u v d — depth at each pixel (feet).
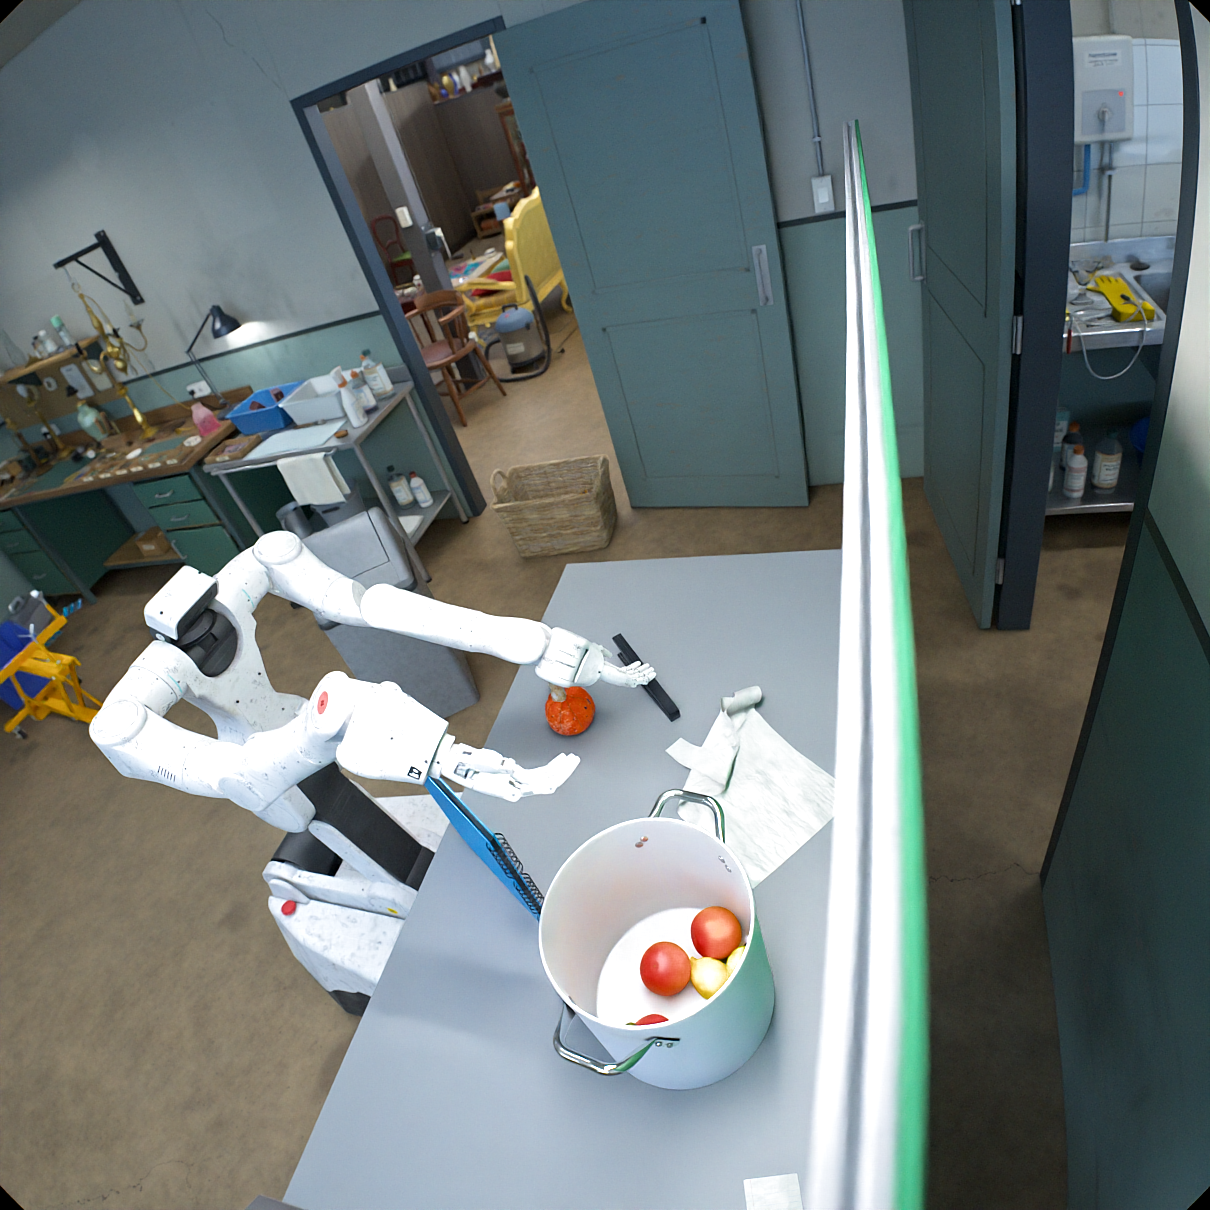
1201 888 2.629
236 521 12.013
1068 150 4.721
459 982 3.939
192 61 8.630
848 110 7.501
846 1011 0.604
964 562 8.183
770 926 3.725
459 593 11.253
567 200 8.707
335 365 11.530
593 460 11.284
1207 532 2.604
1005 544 7.141
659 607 5.924
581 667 4.394
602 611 6.086
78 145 9.769
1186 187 2.412
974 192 5.651
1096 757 4.188
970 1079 4.779
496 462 14.468
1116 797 3.791
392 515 10.920
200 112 9.112
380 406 10.780
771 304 8.667
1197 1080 2.422
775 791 4.316
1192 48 2.022
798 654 5.120
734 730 4.568
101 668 12.655
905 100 7.280
